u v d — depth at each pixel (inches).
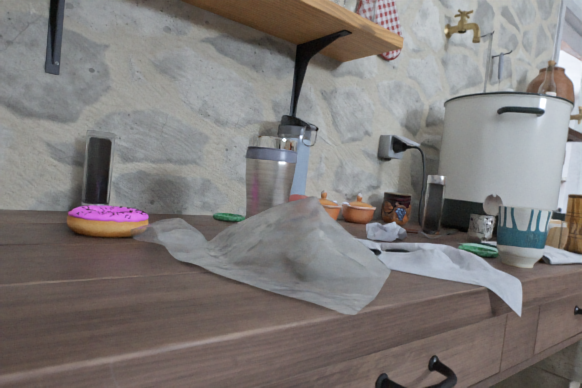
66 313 10.41
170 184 33.50
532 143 42.63
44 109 27.41
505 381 52.98
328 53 41.65
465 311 17.83
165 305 11.78
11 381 7.34
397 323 14.69
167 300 12.23
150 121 31.93
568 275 25.98
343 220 44.63
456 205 46.17
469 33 59.51
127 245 19.44
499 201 37.74
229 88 35.95
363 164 48.08
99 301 11.52
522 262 25.55
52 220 24.18
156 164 32.59
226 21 35.08
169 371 9.25
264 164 24.90
